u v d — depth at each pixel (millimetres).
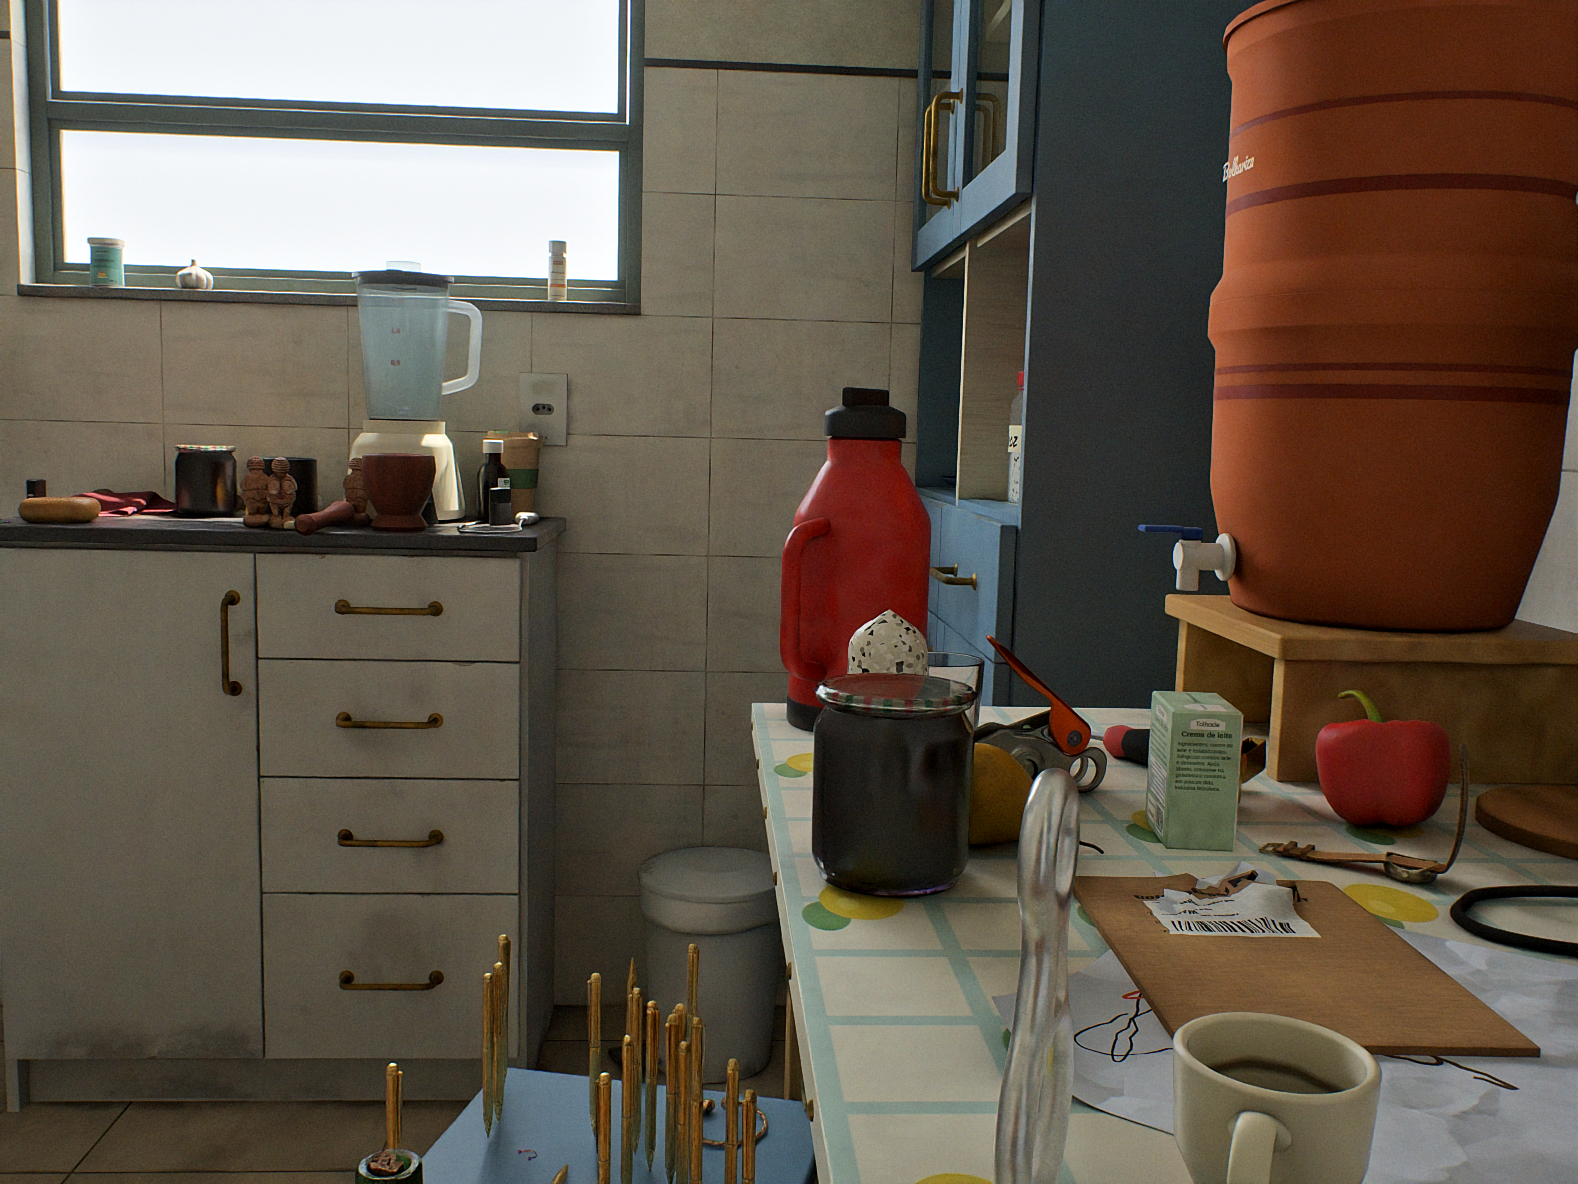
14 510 2262
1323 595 1025
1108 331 1508
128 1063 2031
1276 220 1020
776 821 871
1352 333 976
